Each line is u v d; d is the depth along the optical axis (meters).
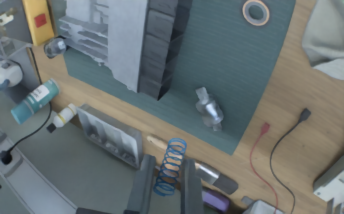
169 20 0.180
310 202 0.267
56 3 0.303
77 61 0.395
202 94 0.253
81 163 0.579
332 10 0.101
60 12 0.315
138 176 0.167
